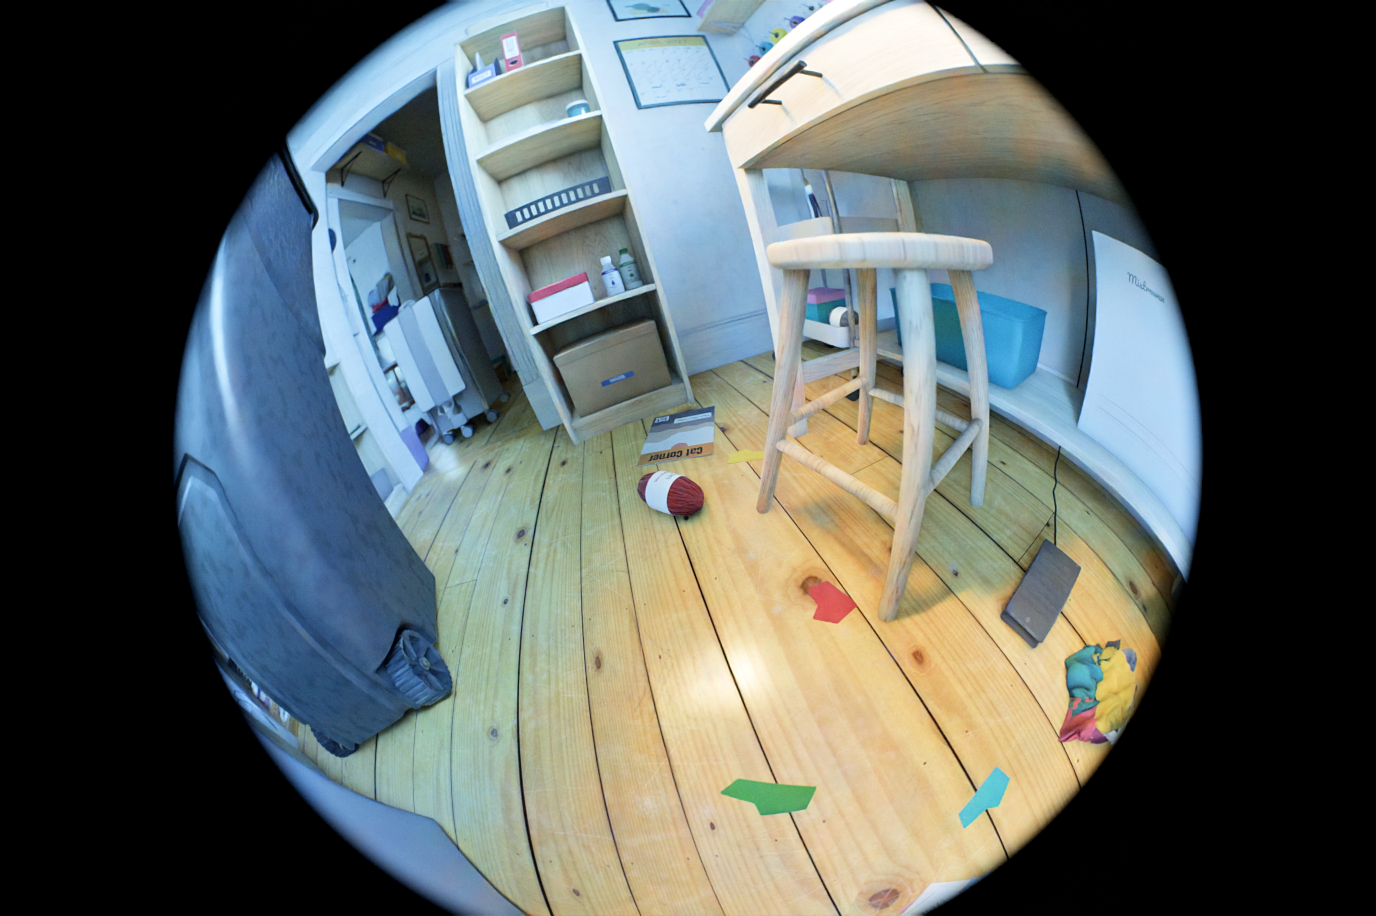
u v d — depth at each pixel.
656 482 0.634
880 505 0.332
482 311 2.901
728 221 1.063
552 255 0.953
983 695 0.197
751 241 1.124
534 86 0.469
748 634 0.406
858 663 0.319
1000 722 0.150
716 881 0.112
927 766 0.164
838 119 0.205
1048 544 0.246
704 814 0.202
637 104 0.700
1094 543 0.217
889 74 0.087
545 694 0.374
